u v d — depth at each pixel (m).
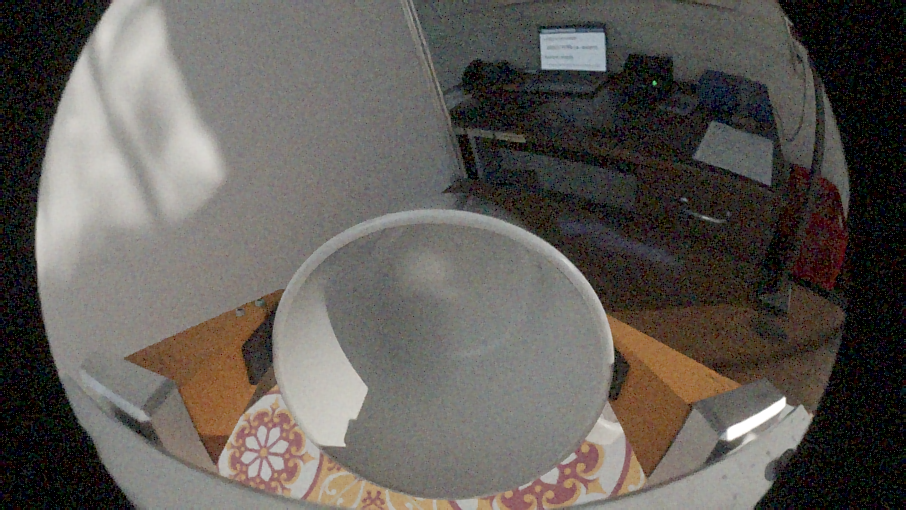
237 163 0.420
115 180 0.292
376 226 0.067
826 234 0.676
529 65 1.526
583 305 0.076
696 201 0.686
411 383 0.137
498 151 1.884
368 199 0.601
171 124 0.333
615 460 0.256
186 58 0.314
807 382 0.186
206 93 0.355
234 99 0.386
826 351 0.183
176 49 0.298
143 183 0.326
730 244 0.665
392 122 0.584
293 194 0.498
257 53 0.384
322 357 0.101
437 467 0.093
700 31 0.838
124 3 0.186
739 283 0.342
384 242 0.155
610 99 1.020
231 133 0.400
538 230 0.546
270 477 0.322
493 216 0.069
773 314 0.285
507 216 0.084
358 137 0.547
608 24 1.110
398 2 0.502
